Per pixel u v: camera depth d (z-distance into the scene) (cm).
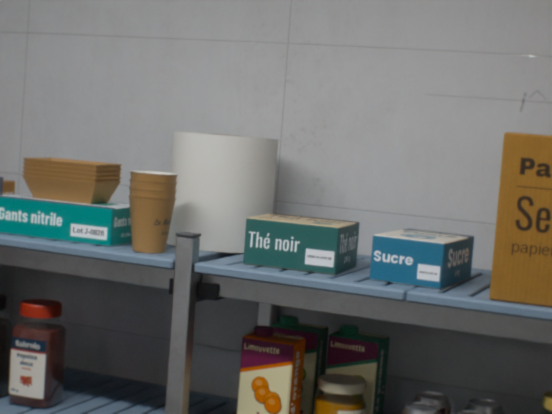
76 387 210.5
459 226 194.0
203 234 187.4
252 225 173.0
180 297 171.5
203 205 187.1
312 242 169.8
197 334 215.8
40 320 230.4
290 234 171.0
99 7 221.3
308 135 204.6
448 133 194.1
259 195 189.5
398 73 197.2
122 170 220.8
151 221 177.6
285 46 205.6
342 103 201.7
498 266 153.4
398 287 160.4
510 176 152.2
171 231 192.1
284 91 206.1
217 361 214.3
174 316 172.1
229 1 209.8
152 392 211.3
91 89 222.9
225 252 190.6
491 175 191.4
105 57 221.3
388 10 197.4
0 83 231.8
